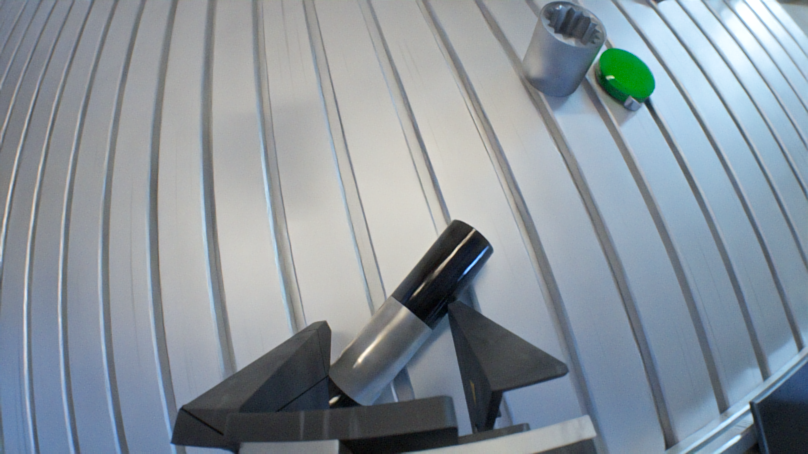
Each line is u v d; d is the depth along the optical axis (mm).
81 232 203
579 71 201
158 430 160
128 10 290
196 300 187
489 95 228
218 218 204
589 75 234
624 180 205
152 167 223
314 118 225
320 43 265
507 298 184
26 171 226
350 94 231
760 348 164
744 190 200
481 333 109
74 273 193
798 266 179
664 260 187
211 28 278
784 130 219
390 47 245
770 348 162
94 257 197
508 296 184
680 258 187
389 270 191
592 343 173
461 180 207
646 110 223
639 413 158
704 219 194
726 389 157
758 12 276
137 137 228
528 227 204
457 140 216
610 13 260
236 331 181
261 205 206
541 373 72
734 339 167
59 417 159
